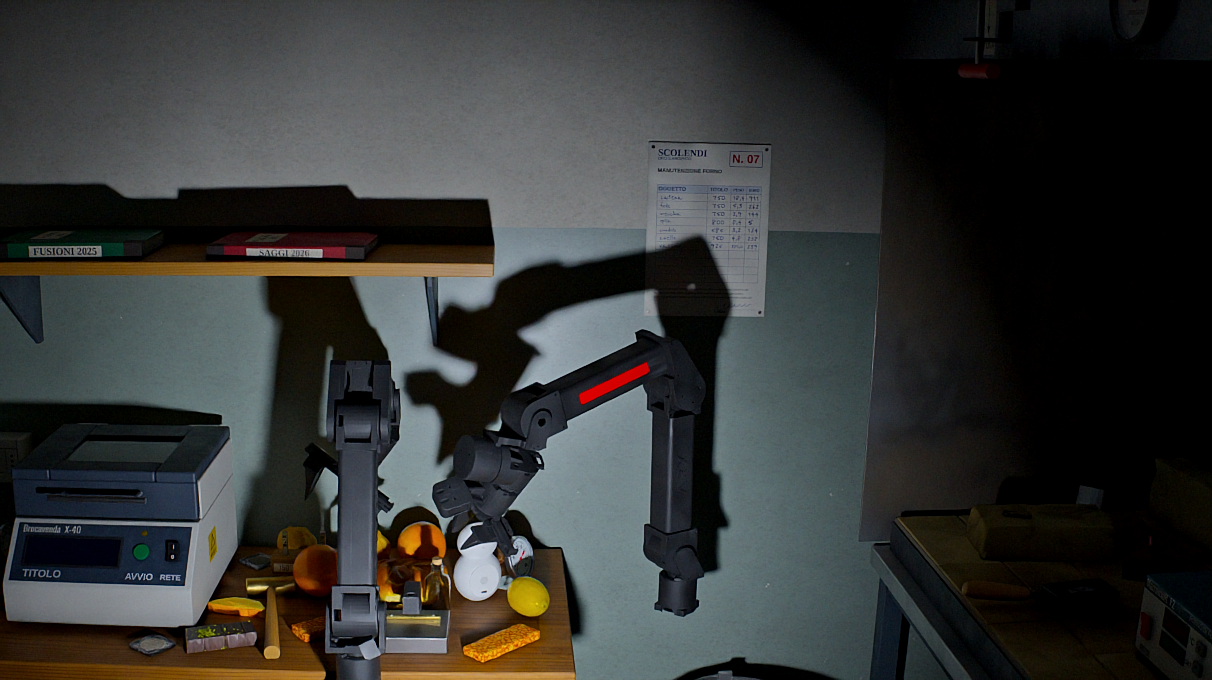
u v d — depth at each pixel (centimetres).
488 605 199.5
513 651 183.6
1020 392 225.1
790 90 211.8
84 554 184.0
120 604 182.1
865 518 228.2
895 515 228.5
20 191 206.8
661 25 208.2
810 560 229.9
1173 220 220.2
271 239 199.8
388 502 207.1
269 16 203.7
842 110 213.0
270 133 207.8
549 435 176.9
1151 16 114.8
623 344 219.2
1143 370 225.9
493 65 207.8
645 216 214.7
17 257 189.8
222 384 216.1
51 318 211.7
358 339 216.0
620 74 209.5
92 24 201.8
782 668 234.2
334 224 211.7
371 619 167.3
